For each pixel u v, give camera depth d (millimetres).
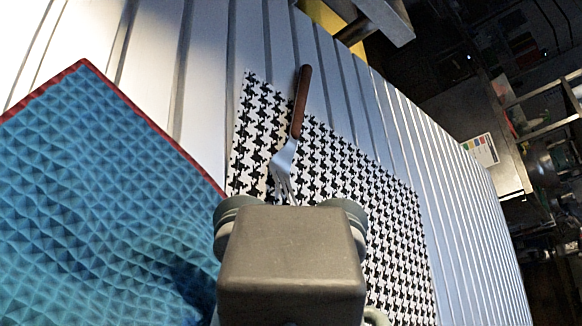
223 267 70
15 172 142
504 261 825
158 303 169
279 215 90
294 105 332
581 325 4880
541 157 1541
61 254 144
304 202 301
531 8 4479
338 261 72
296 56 403
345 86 467
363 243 146
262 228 83
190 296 185
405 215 449
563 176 2682
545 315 4074
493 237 814
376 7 519
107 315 145
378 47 3514
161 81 235
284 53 377
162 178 204
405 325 347
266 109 312
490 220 854
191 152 232
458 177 746
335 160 367
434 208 548
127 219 178
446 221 571
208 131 251
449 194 651
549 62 4719
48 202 147
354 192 371
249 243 77
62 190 152
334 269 69
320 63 443
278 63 359
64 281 140
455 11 3155
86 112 180
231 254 73
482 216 796
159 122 221
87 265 150
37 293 123
